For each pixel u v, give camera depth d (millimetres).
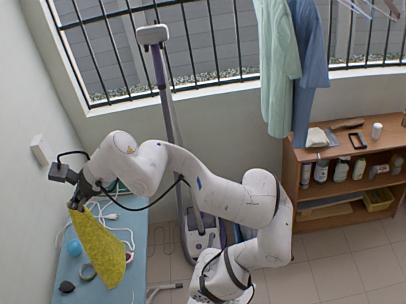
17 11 1241
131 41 3802
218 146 1957
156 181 685
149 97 1774
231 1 3565
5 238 1035
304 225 2135
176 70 4197
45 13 1321
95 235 953
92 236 945
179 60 4096
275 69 1157
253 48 4021
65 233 1386
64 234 1384
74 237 1363
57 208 1466
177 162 765
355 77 1646
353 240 2071
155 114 1766
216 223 2154
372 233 2076
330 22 1486
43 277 1234
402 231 2033
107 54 3958
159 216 2401
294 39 993
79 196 778
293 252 2097
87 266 1249
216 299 907
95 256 979
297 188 1812
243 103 1748
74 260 1280
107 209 1446
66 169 753
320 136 1688
